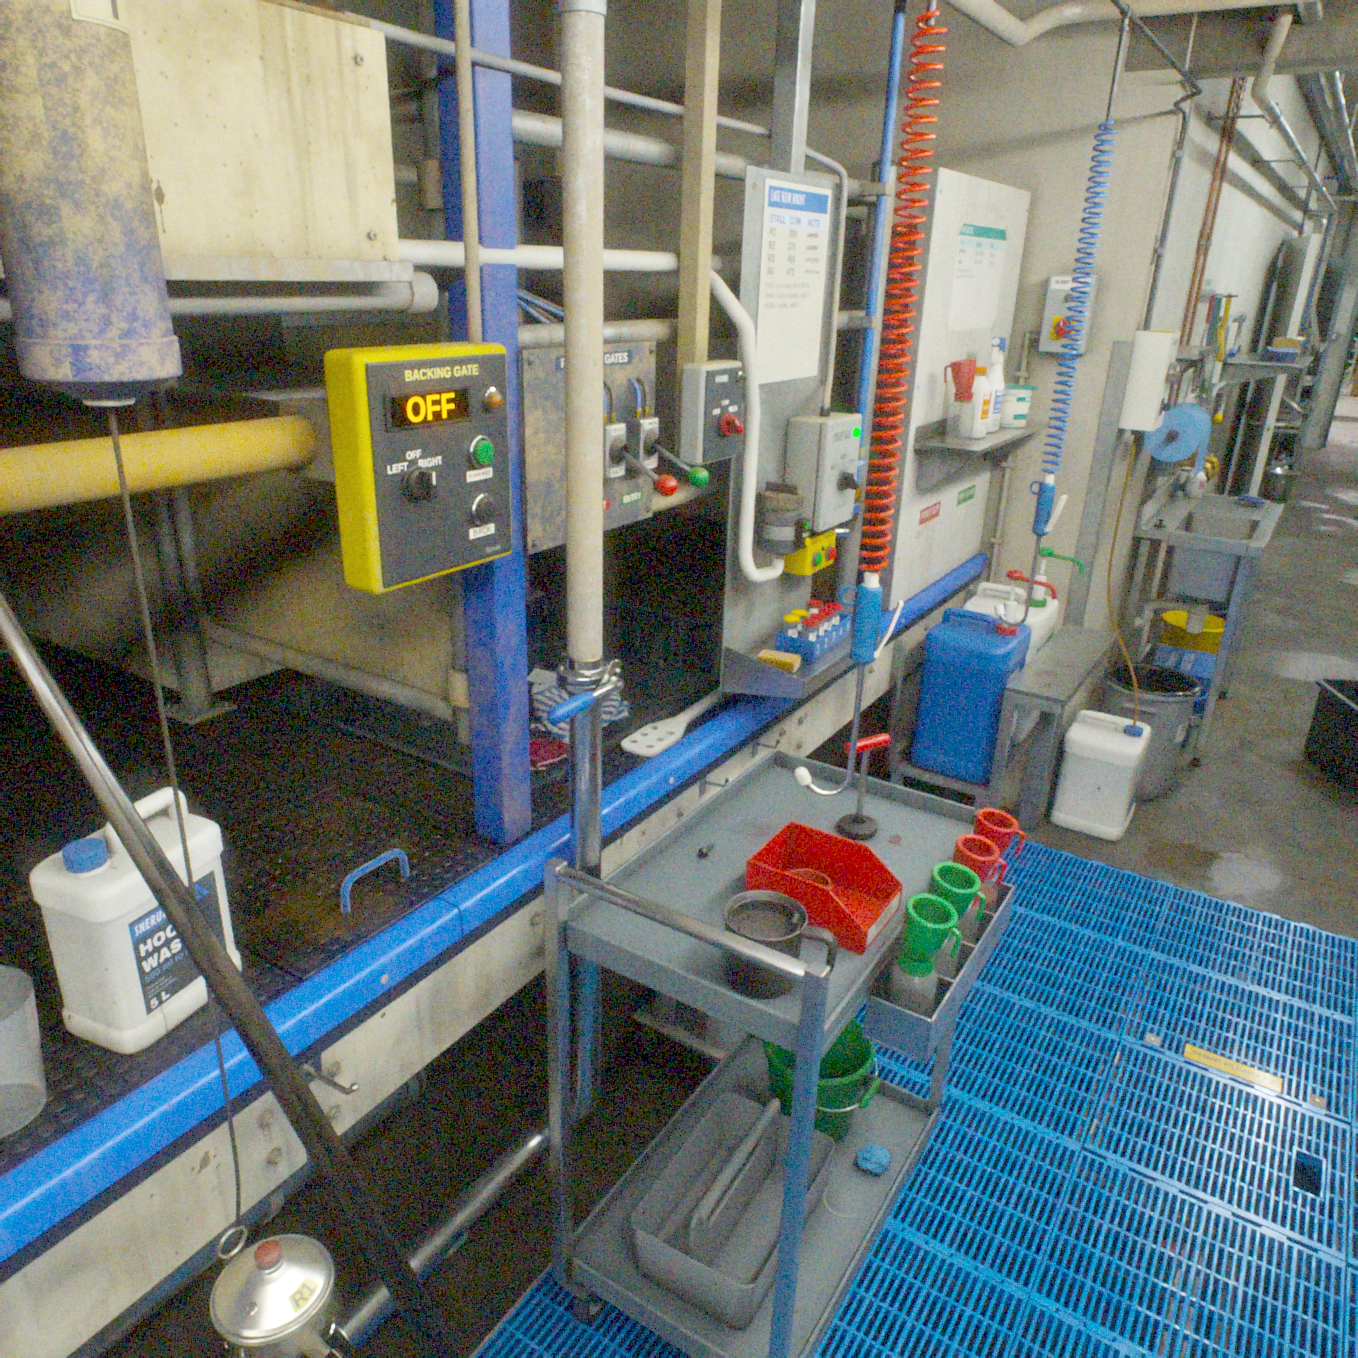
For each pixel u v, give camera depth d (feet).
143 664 7.346
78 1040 4.137
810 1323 5.552
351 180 3.629
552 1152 5.456
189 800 5.969
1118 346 9.918
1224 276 14.412
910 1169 6.533
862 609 4.458
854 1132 6.793
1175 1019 8.717
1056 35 9.436
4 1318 3.383
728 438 5.987
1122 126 9.369
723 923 5.113
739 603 6.798
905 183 3.902
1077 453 10.427
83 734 2.558
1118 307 9.829
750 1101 6.506
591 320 4.297
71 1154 3.437
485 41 4.213
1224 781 12.827
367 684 5.910
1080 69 9.414
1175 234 10.487
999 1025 8.531
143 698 7.305
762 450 6.582
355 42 3.518
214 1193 4.028
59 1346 3.587
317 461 4.018
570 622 4.821
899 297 10.929
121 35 2.278
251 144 3.288
